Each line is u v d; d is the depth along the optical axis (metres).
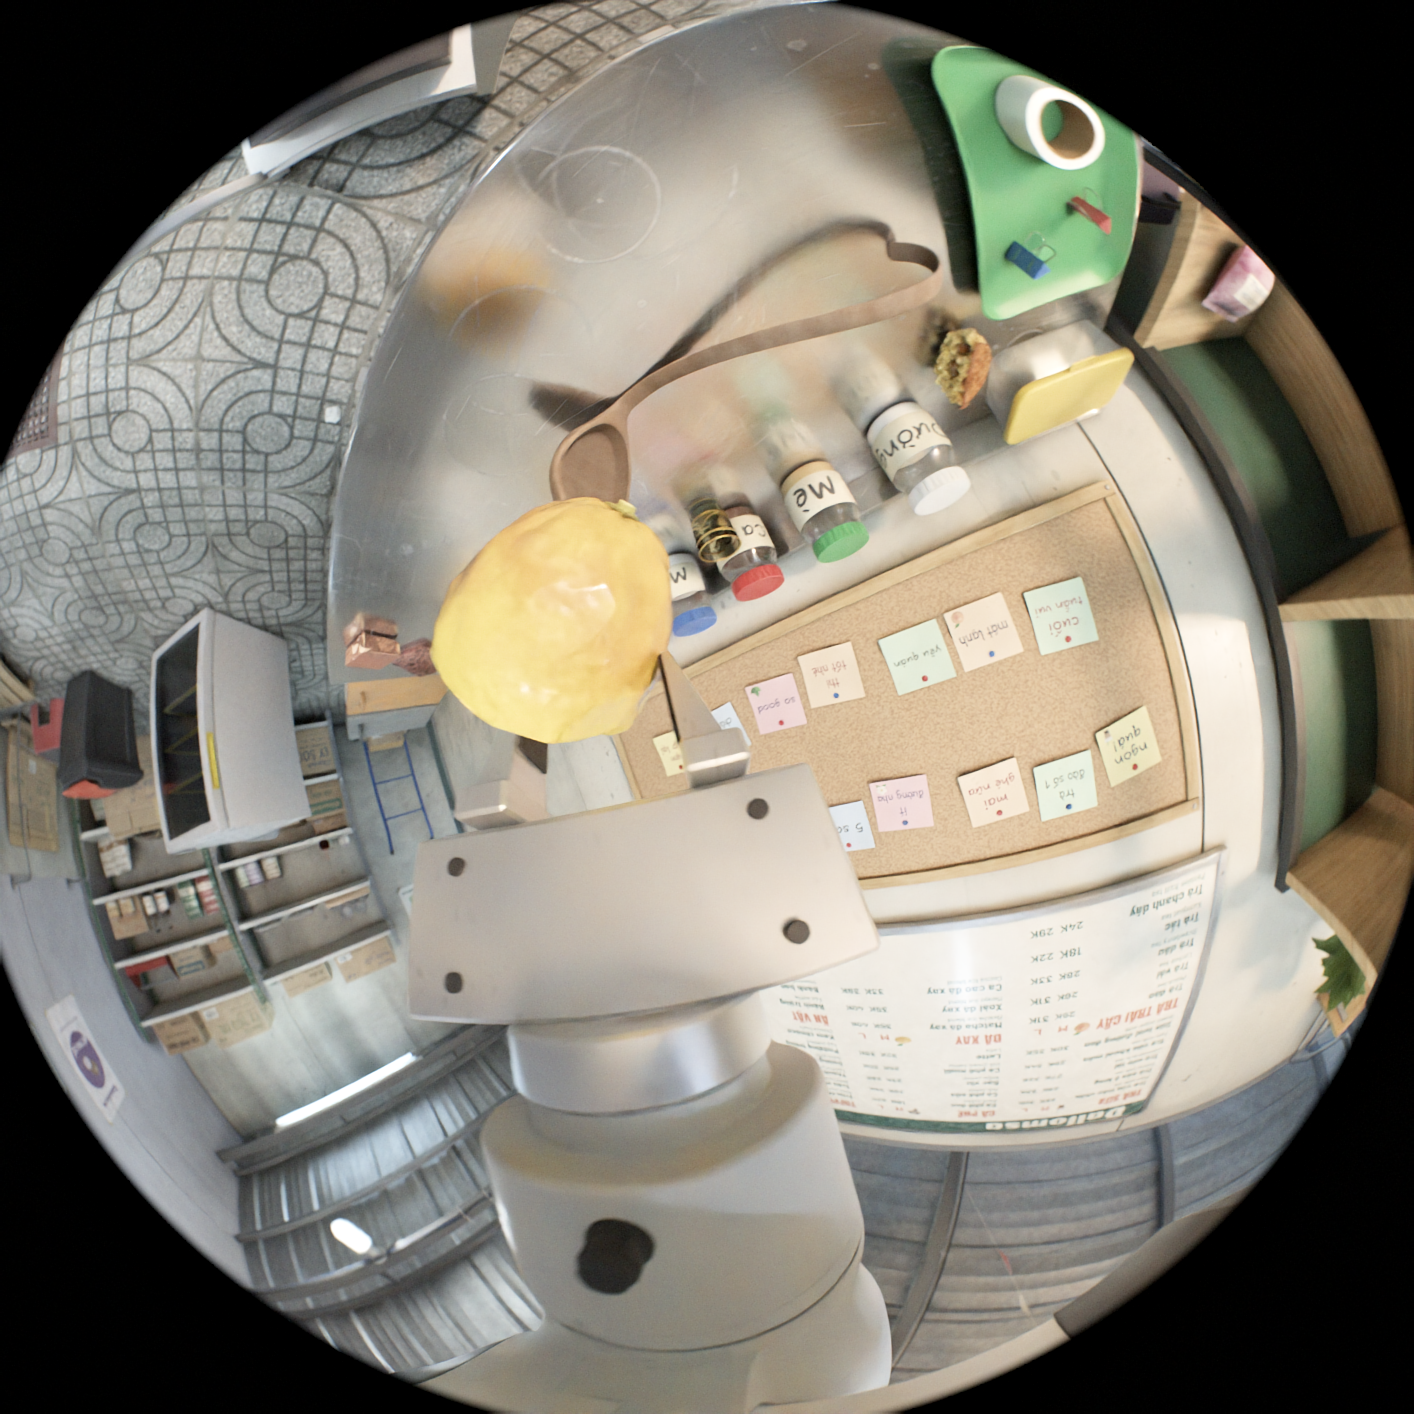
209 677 0.583
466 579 0.101
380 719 1.072
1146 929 0.212
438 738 1.482
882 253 0.096
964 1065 0.362
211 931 0.820
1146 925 0.213
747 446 0.278
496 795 0.097
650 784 0.661
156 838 0.661
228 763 0.622
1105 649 0.247
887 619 0.391
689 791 0.097
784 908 0.075
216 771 0.564
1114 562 0.223
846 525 0.319
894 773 0.413
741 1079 0.051
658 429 0.231
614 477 0.236
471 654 0.099
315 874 1.633
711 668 0.543
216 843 0.640
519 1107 0.053
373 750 2.071
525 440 0.196
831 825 0.086
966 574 0.328
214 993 0.627
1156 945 0.197
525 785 0.115
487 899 0.080
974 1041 0.355
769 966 0.068
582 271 0.095
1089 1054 0.229
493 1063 1.568
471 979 0.067
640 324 0.138
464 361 0.121
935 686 0.371
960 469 0.238
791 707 0.481
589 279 0.101
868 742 0.428
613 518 0.111
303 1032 1.061
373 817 2.127
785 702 0.485
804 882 0.078
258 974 0.884
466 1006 0.063
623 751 0.683
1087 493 0.220
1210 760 0.172
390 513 0.196
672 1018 0.056
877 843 0.436
